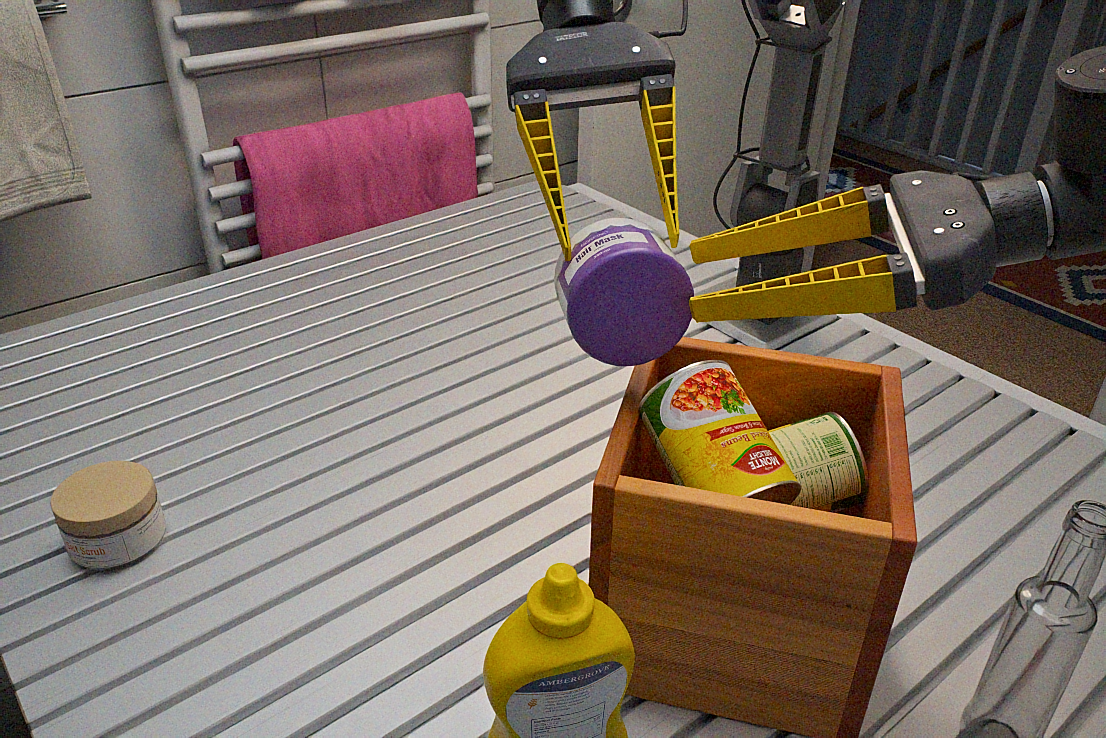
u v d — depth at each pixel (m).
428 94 1.691
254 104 1.497
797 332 1.129
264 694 0.692
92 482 0.801
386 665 0.716
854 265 0.569
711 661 0.652
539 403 1.019
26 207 1.270
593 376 1.061
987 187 0.568
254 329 1.134
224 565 0.802
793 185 1.049
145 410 0.990
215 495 0.878
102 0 1.299
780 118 1.032
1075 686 0.711
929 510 0.876
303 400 1.010
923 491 0.915
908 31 3.612
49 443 0.940
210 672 0.708
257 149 1.423
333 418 0.983
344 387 1.032
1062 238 0.554
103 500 0.782
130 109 1.383
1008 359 2.485
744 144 2.059
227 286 1.226
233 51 1.357
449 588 0.783
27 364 1.061
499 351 1.101
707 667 0.657
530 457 0.933
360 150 1.519
